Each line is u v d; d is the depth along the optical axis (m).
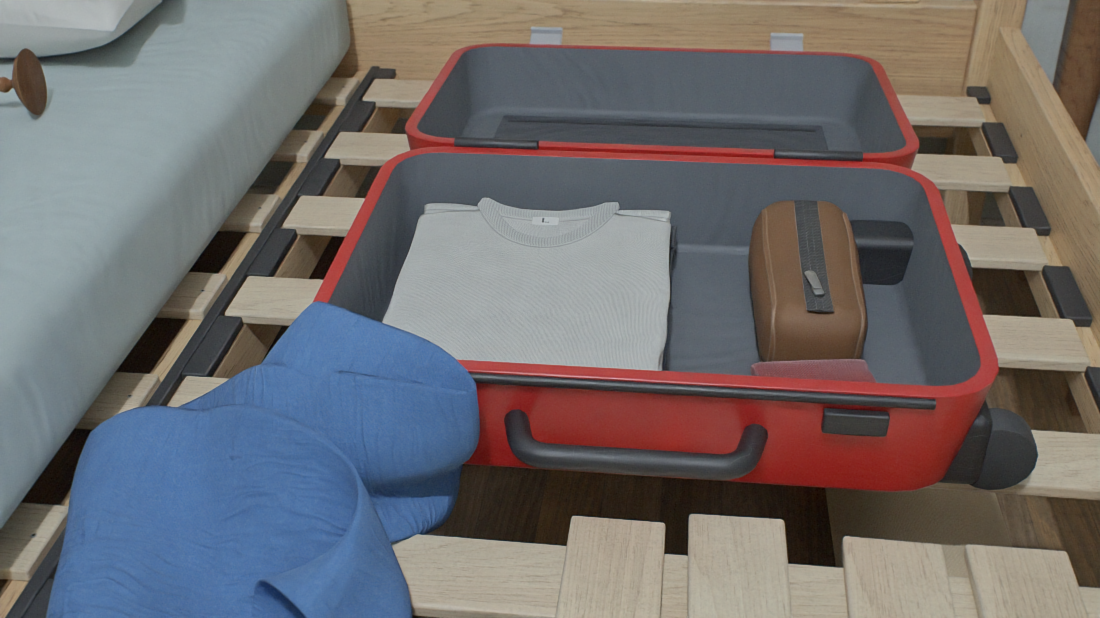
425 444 0.805
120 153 1.008
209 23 1.270
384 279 1.032
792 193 1.079
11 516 0.869
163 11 1.304
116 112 1.077
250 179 1.207
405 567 0.817
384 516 0.841
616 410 0.822
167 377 1.012
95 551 0.762
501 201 1.117
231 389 0.846
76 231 0.912
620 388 0.801
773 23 1.499
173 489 0.826
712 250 1.109
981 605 0.763
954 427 0.805
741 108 1.407
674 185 1.089
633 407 0.818
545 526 1.246
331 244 1.755
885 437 0.809
